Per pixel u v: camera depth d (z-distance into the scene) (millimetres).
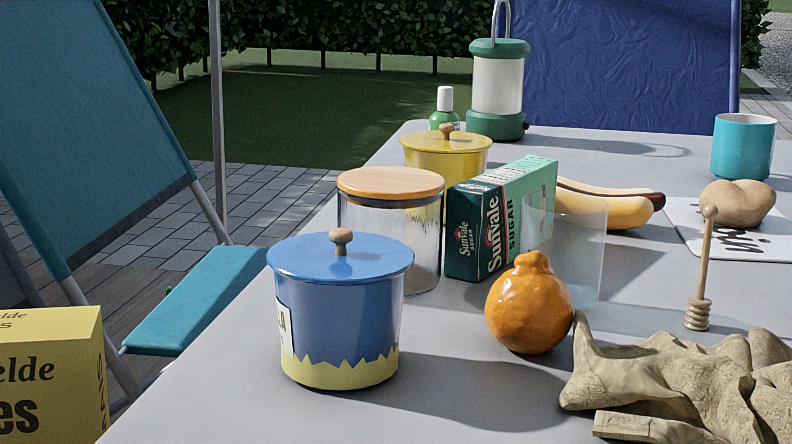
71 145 1423
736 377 604
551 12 2148
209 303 1489
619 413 577
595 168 1339
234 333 757
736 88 2057
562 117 2097
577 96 2102
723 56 2081
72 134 1439
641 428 559
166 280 2791
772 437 563
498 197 880
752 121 1294
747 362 697
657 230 1056
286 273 634
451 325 783
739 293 870
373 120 5302
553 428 621
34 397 725
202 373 687
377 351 659
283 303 657
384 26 6924
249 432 607
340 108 5648
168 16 5715
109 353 1292
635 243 1008
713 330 785
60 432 738
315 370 656
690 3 2113
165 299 1502
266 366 701
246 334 756
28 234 1251
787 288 886
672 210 1122
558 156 1408
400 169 883
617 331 779
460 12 6703
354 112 5530
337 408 641
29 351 714
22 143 1305
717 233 1037
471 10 6722
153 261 2950
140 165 1605
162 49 5790
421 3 6799
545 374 698
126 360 2265
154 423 616
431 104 5857
